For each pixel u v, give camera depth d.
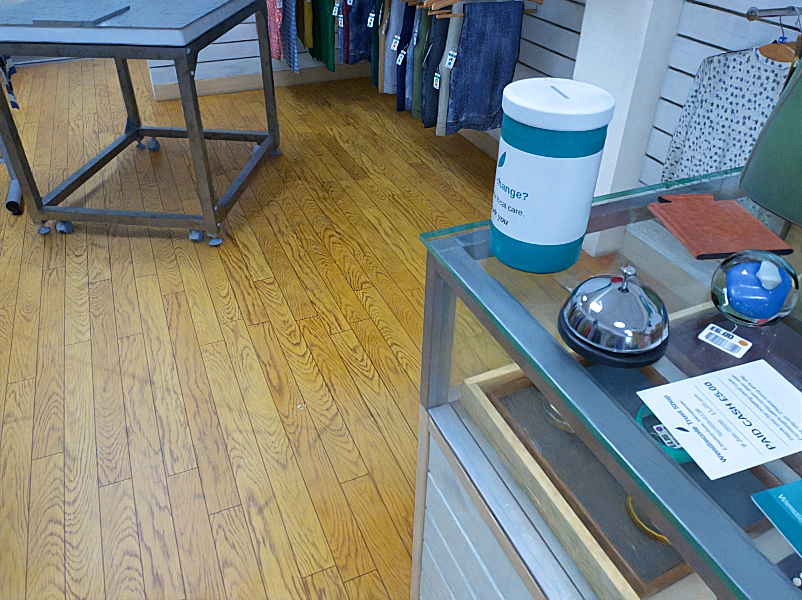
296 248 2.301
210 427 1.581
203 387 1.698
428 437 0.739
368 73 4.067
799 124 0.598
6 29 1.880
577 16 2.240
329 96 3.738
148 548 1.300
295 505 1.398
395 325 1.940
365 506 1.400
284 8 3.275
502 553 0.613
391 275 2.168
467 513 0.679
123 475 1.452
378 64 2.798
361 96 3.749
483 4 2.058
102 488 1.420
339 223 2.462
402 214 2.533
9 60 2.397
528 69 2.591
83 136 3.163
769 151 0.626
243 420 1.604
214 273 2.155
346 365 1.785
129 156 2.962
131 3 2.124
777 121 0.621
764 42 1.602
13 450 1.501
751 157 0.656
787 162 0.608
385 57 2.633
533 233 0.518
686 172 1.789
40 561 1.266
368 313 1.987
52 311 1.960
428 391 0.696
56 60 4.323
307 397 1.677
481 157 3.028
